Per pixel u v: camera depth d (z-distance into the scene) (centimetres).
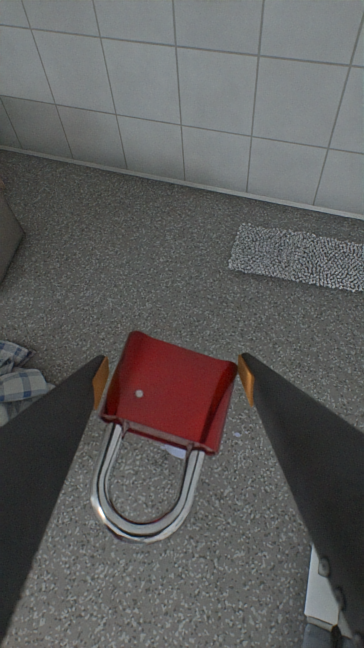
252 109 53.2
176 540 39.9
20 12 53.6
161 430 15.6
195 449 16.3
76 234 62.4
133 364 16.6
